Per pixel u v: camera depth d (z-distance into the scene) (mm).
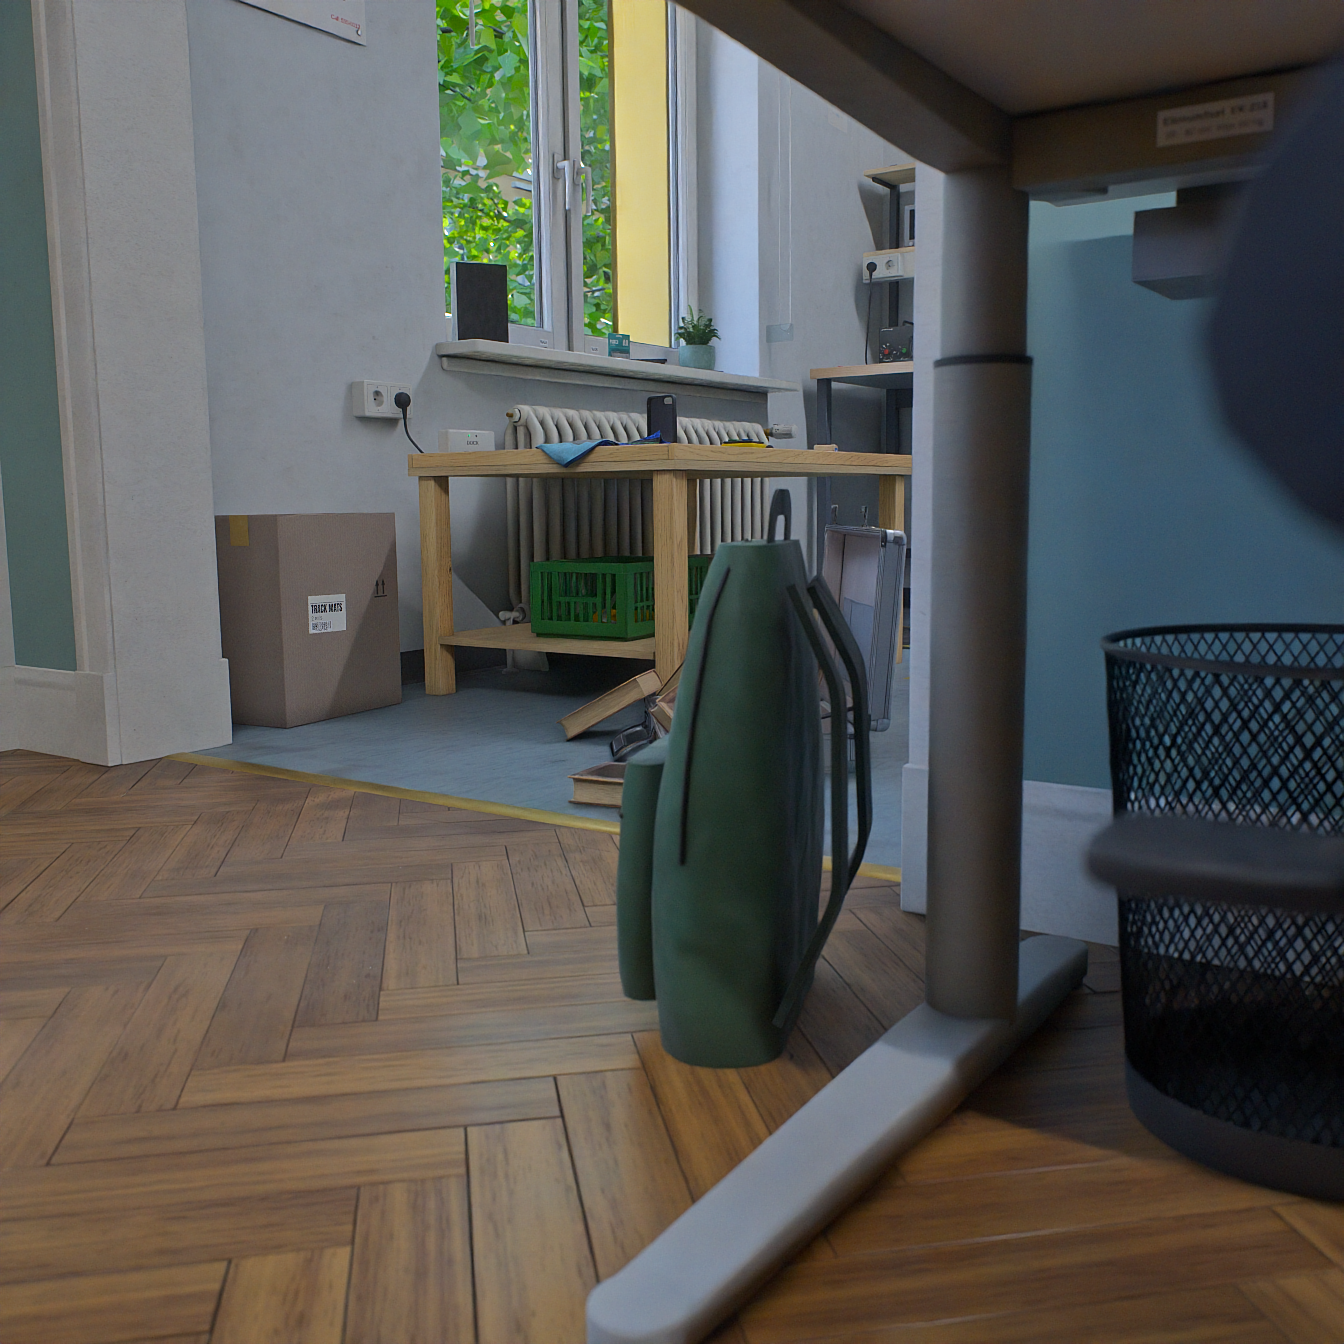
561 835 1746
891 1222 806
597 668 3480
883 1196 836
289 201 2851
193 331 2312
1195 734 822
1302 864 279
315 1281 751
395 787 2037
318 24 2872
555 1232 799
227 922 1399
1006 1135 914
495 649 3477
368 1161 888
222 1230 805
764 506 4311
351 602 2747
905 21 735
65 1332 707
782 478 4665
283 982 1221
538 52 3834
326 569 2674
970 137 859
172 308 2275
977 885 978
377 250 3064
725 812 989
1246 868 278
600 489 3574
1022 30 751
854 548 2414
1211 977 1209
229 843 1724
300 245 2882
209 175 2685
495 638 2954
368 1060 1049
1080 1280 745
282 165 2830
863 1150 812
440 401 3261
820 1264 763
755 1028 1020
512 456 2796
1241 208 103
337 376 2990
